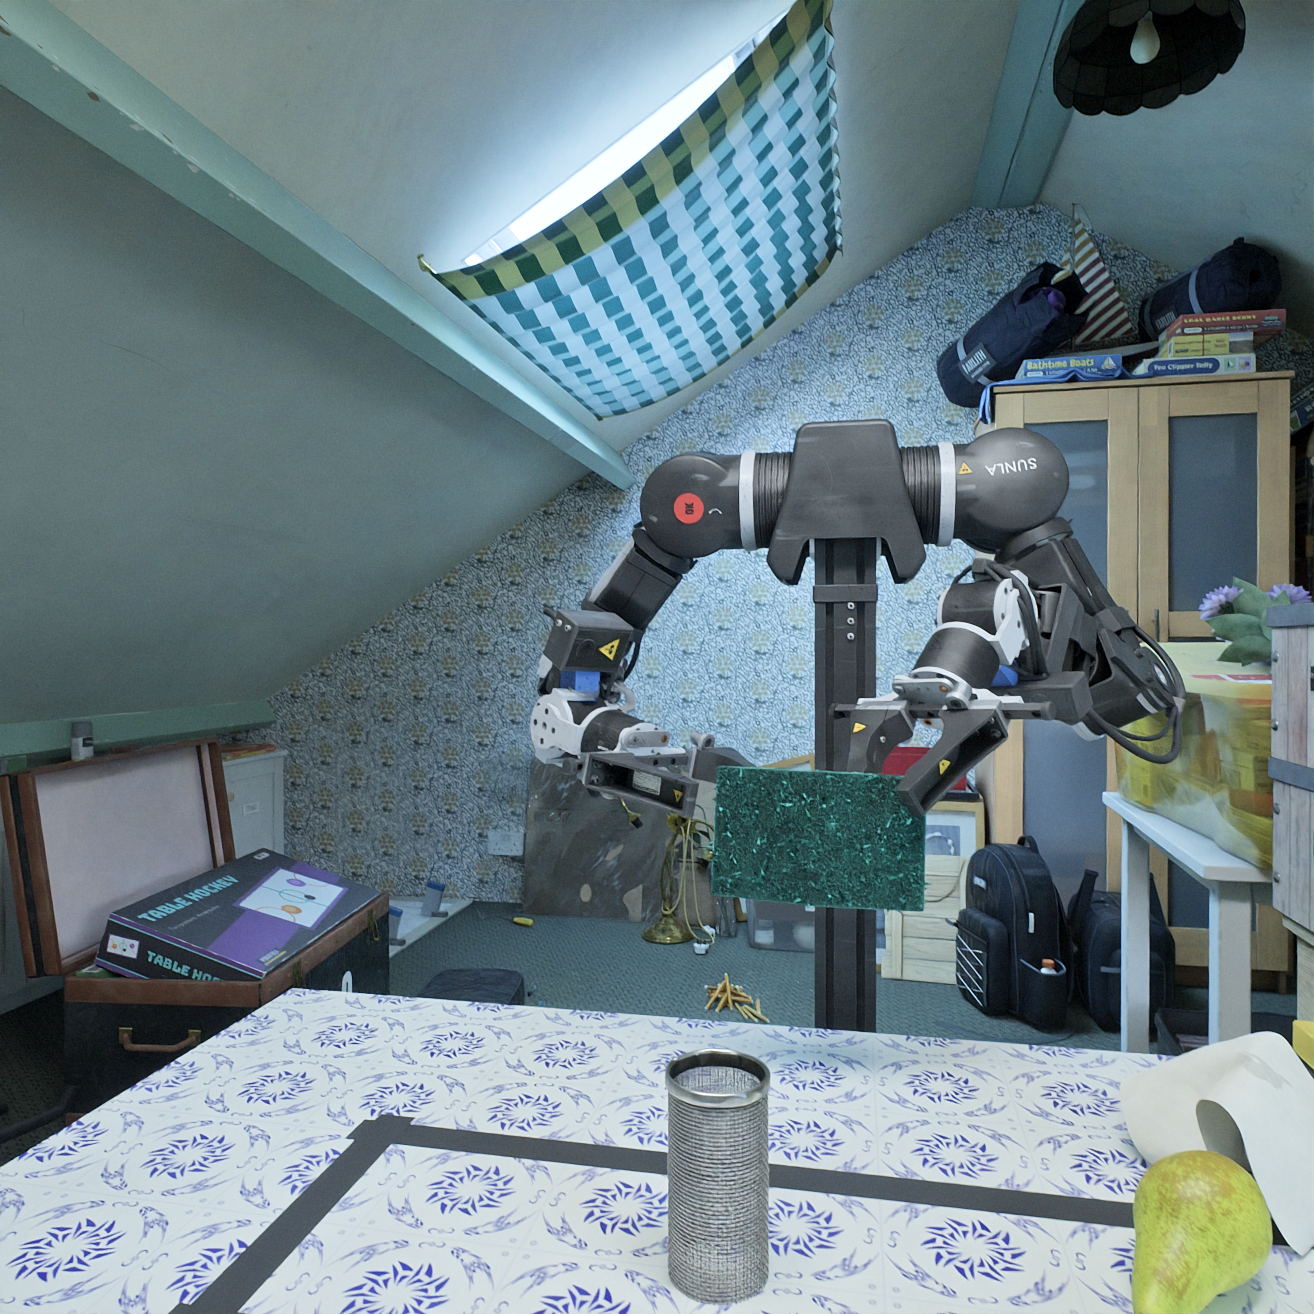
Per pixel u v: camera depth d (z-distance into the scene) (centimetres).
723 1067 49.3
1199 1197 44.6
